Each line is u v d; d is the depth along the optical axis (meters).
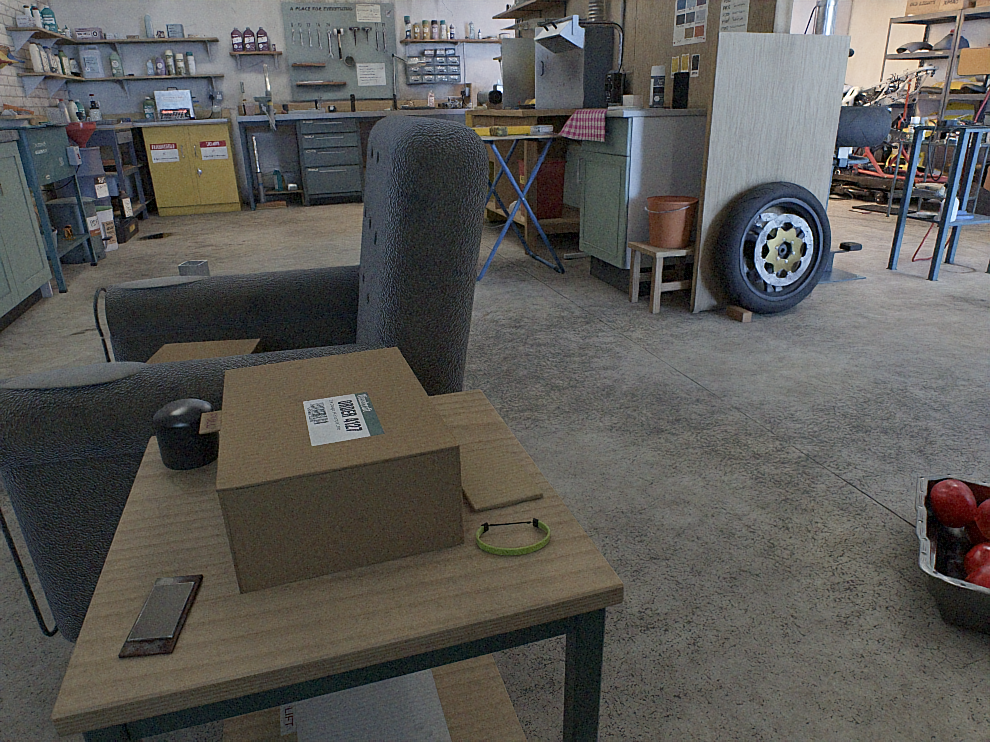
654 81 3.053
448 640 0.519
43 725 1.070
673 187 3.209
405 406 0.647
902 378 2.328
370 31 6.824
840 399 2.179
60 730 0.445
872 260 4.018
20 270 3.244
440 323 0.979
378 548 0.582
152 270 4.206
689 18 3.265
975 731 1.018
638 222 3.221
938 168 7.573
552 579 0.563
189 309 1.387
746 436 1.957
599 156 3.344
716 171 2.842
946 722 1.036
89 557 0.963
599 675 0.603
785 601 1.309
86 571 0.970
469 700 0.904
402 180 0.906
